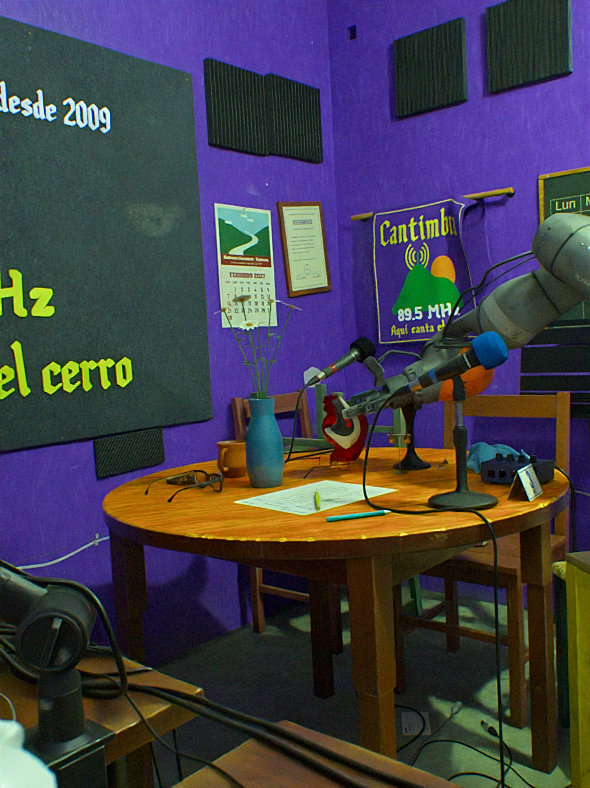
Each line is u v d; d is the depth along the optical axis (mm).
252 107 2914
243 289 2919
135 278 2515
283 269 3105
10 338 2185
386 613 1315
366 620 1302
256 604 2854
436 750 1999
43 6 2279
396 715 2193
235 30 2884
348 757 596
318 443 2605
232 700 2338
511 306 1639
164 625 2656
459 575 2159
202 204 2768
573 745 1524
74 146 2336
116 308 2459
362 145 3247
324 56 3290
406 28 3061
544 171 2757
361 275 3313
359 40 3208
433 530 1299
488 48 2816
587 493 2761
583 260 1465
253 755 618
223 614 2871
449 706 2230
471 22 2882
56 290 2295
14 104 2180
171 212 2627
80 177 2353
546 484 1620
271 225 3048
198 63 2746
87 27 2395
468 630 2159
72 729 629
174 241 2639
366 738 1326
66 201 2317
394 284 3105
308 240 3202
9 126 2175
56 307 2295
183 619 2722
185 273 2678
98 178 2402
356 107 3248
